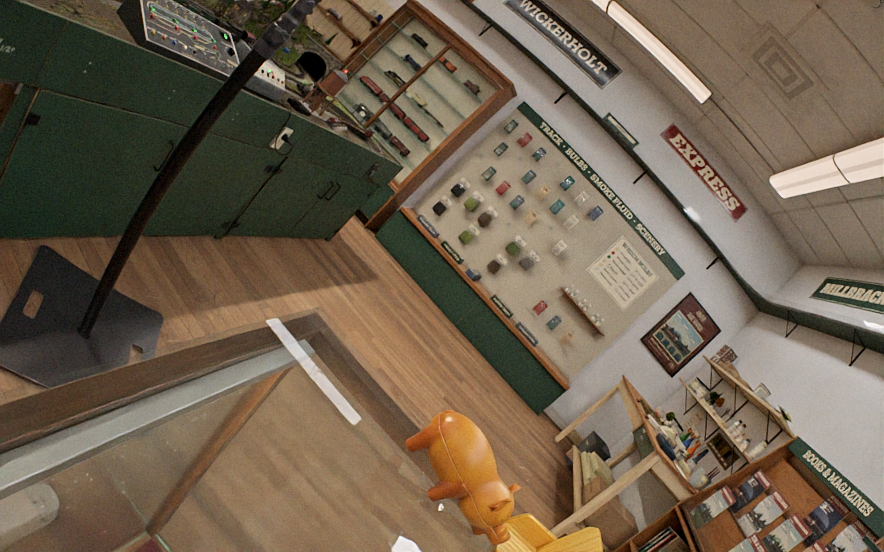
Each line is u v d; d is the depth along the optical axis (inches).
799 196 143.60
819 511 74.72
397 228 190.72
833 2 64.48
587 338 197.03
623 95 184.20
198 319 71.37
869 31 61.67
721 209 184.02
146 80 45.27
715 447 134.42
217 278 83.89
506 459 134.62
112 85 40.97
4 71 26.07
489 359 191.62
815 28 75.65
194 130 40.27
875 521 59.15
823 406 103.75
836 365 111.13
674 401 188.81
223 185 79.03
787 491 88.20
